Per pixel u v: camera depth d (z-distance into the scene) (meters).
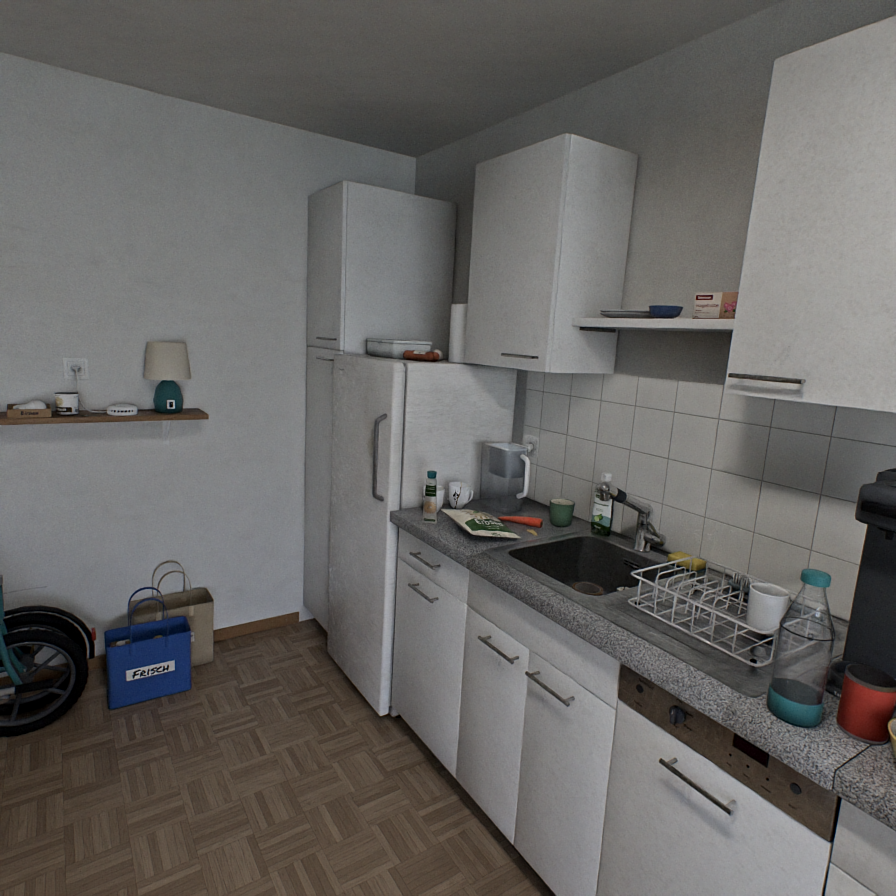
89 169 2.339
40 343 2.353
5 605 2.452
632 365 2.005
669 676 1.216
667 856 1.295
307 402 2.950
